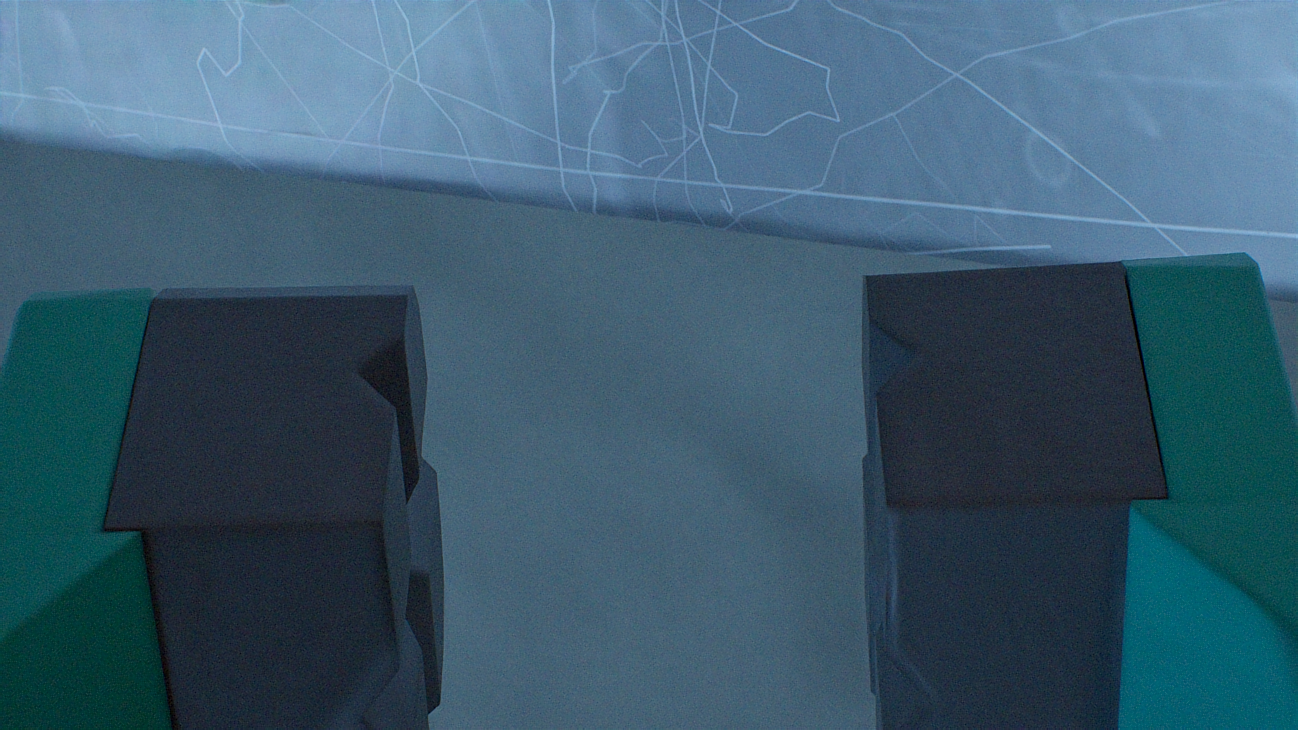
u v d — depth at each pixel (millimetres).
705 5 270
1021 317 123
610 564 1914
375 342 123
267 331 124
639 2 275
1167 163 246
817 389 1727
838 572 1785
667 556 1876
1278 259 243
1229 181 243
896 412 119
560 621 1973
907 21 256
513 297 1857
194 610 117
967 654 118
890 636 118
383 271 1924
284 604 117
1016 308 124
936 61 256
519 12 285
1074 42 246
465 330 1900
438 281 1895
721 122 275
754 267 1715
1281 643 108
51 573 112
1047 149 253
